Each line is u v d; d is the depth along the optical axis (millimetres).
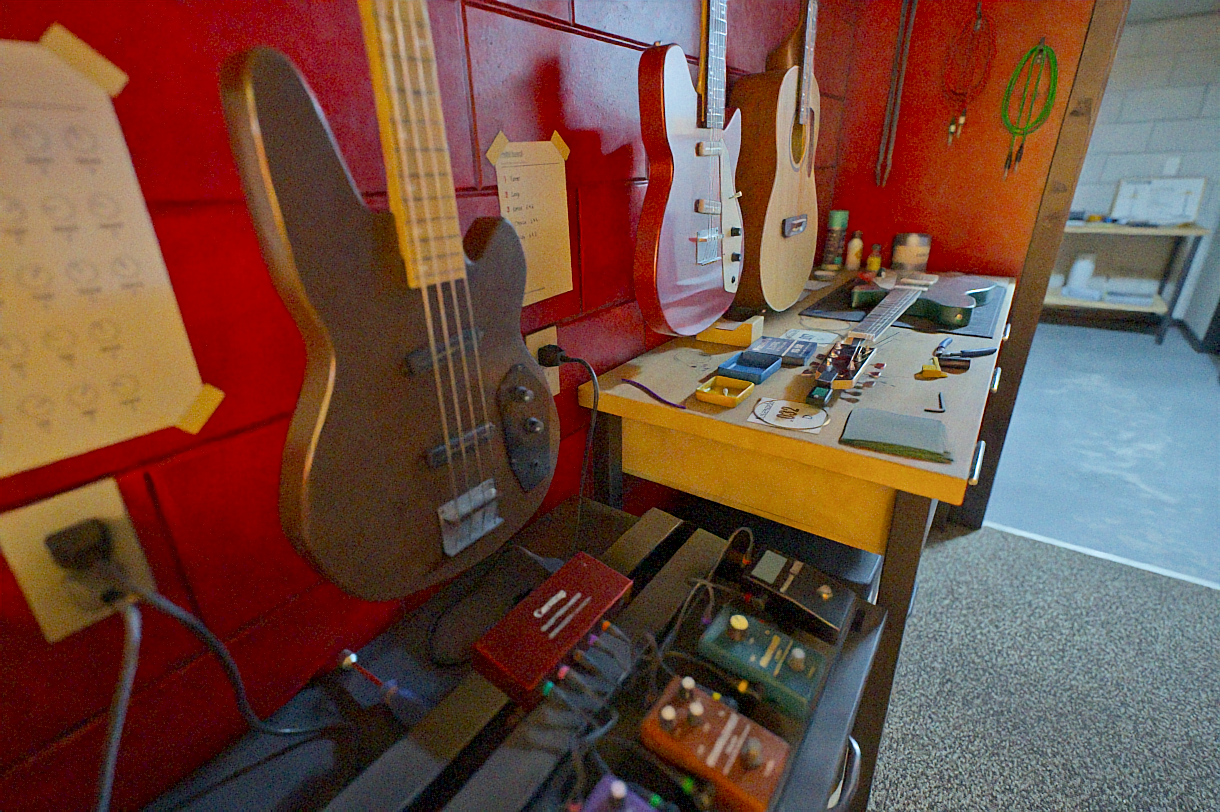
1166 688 1483
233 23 486
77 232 433
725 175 1007
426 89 500
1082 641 1621
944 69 1738
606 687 591
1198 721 1400
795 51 1172
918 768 1291
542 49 771
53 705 482
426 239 526
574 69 829
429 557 618
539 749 529
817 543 1171
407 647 717
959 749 1331
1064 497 2290
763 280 1206
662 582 731
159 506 512
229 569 572
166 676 546
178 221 481
